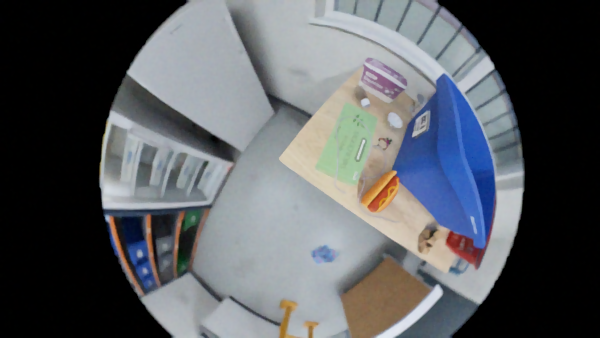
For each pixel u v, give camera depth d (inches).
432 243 10.72
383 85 12.70
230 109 29.11
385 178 11.78
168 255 21.20
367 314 20.31
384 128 14.92
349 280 43.24
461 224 6.42
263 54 25.72
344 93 15.65
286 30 14.70
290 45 19.55
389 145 14.59
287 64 27.44
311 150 14.45
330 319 38.38
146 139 7.05
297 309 40.16
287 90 41.80
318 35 14.29
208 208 45.05
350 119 12.40
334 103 15.36
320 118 15.02
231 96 26.08
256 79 29.20
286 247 45.88
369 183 13.94
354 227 46.96
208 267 42.46
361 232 46.61
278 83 39.78
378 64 11.51
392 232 13.08
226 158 45.67
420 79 11.13
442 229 12.70
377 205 11.13
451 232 11.82
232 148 51.50
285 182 49.42
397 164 12.72
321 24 11.18
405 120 15.22
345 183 13.26
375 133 14.79
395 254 44.52
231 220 47.11
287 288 42.65
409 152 10.76
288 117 53.23
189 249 39.92
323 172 13.09
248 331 20.20
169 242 22.87
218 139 52.32
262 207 48.08
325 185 13.93
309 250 45.74
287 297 41.65
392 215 13.39
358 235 46.46
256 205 48.16
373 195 11.38
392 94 13.21
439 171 6.06
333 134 12.15
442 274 22.84
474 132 5.35
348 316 23.92
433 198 9.46
